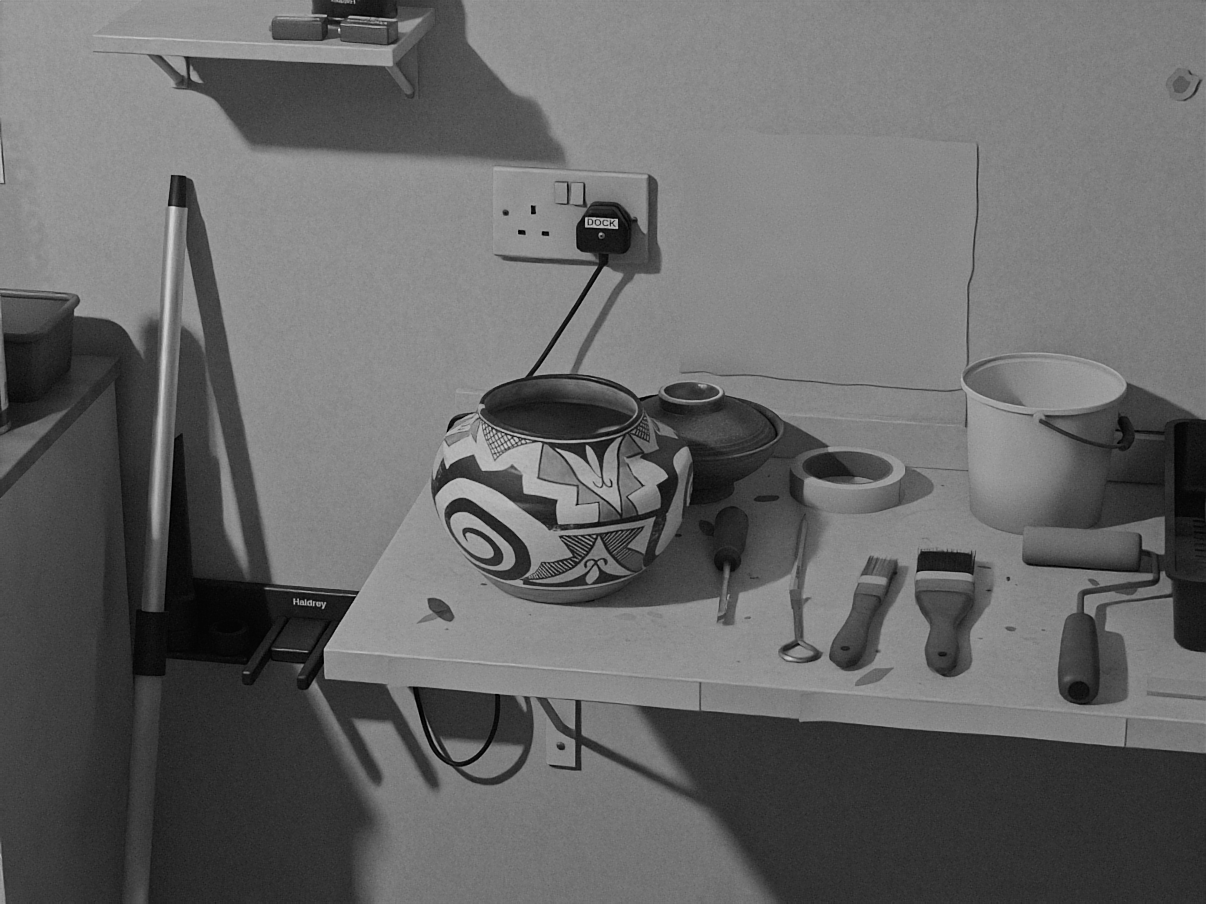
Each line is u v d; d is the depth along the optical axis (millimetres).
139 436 2836
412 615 2383
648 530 2359
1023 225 2599
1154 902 2823
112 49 2521
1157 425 2645
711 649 2325
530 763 2891
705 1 2577
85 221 2762
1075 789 2794
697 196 2642
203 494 2846
